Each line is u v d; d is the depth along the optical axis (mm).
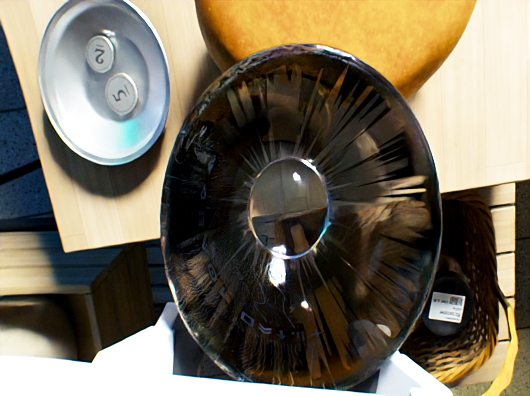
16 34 360
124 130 377
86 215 401
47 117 378
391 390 134
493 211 748
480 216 654
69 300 765
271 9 272
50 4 355
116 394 85
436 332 607
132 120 378
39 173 1331
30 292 572
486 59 373
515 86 379
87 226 404
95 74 368
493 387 478
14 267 628
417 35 275
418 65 285
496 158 395
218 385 95
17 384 82
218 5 276
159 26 361
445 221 744
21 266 627
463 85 378
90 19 350
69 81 364
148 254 1287
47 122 379
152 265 1414
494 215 750
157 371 121
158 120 368
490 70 375
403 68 284
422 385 124
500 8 362
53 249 686
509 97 381
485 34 368
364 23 273
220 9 276
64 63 358
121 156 368
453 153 393
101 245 409
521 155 394
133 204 400
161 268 1298
